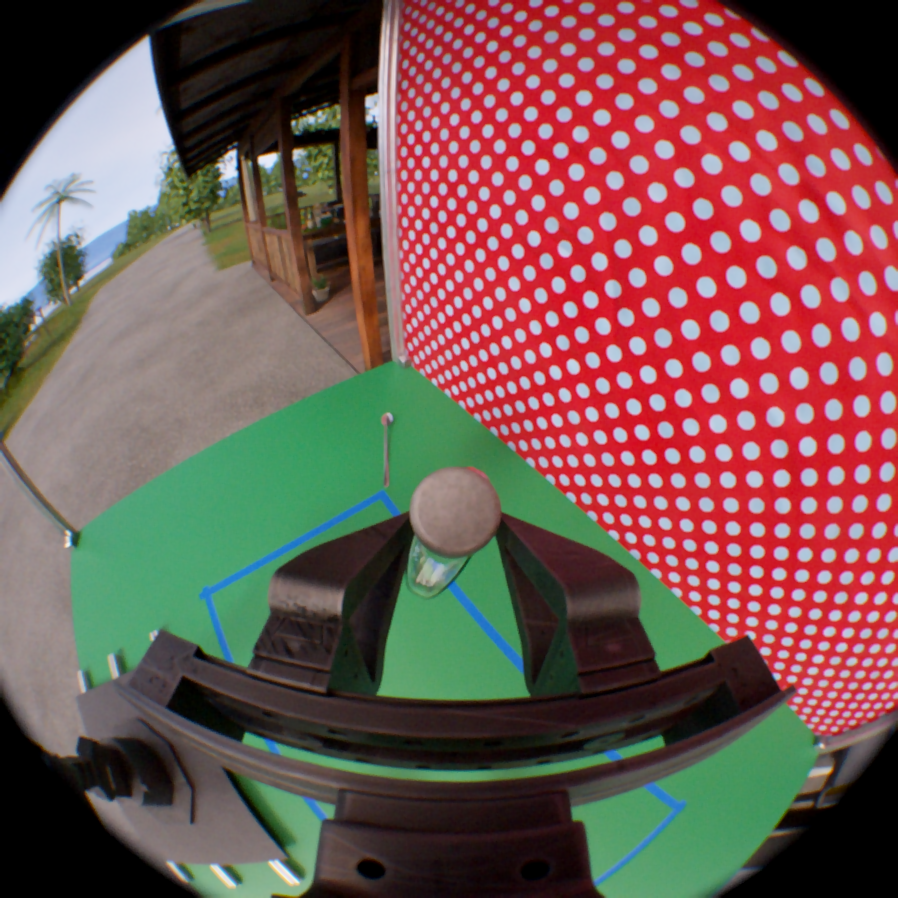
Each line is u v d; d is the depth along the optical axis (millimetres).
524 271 447
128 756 116
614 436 457
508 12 155
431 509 115
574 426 516
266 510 558
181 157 1551
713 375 294
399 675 386
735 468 309
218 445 663
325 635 61
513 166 353
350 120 991
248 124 2184
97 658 259
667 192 230
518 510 585
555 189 331
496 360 598
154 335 2906
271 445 670
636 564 507
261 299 3269
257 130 2003
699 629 410
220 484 589
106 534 453
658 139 196
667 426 375
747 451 288
